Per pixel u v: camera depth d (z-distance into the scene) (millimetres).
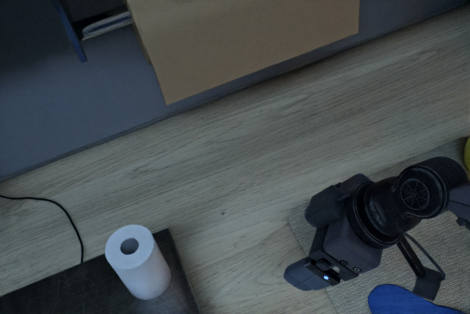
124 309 766
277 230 870
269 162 955
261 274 827
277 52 719
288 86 1063
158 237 832
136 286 733
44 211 952
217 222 893
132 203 938
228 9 642
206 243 872
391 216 486
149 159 994
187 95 713
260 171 946
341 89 1041
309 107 1023
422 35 1104
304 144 970
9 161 961
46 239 915
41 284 807
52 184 987
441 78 1026
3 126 899
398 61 1067
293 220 873
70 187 977
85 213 938
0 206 971
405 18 1088
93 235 908
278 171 941
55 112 920
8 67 820
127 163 995
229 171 954
